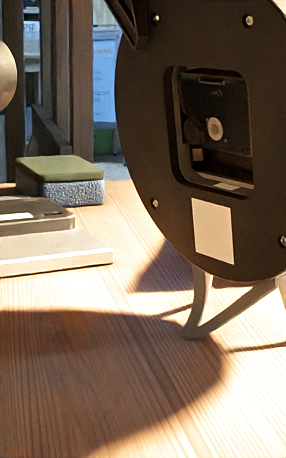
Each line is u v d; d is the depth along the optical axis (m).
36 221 0.614
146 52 0.451
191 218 0.460
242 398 0.382
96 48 5.755
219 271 0.453
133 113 0.476
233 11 0.390
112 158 6.136
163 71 0.444
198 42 0.416
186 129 0.452
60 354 0.429
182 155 0.466
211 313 0.491
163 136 0.460
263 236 0.417
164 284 0.542
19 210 0.643
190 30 0.418
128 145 0.489
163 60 0.441
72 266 0.569
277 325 0.473
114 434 0.348
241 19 0.387
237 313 0.446
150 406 0.373
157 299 0.513
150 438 0.345
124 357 0.426
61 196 0.744
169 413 0.367
